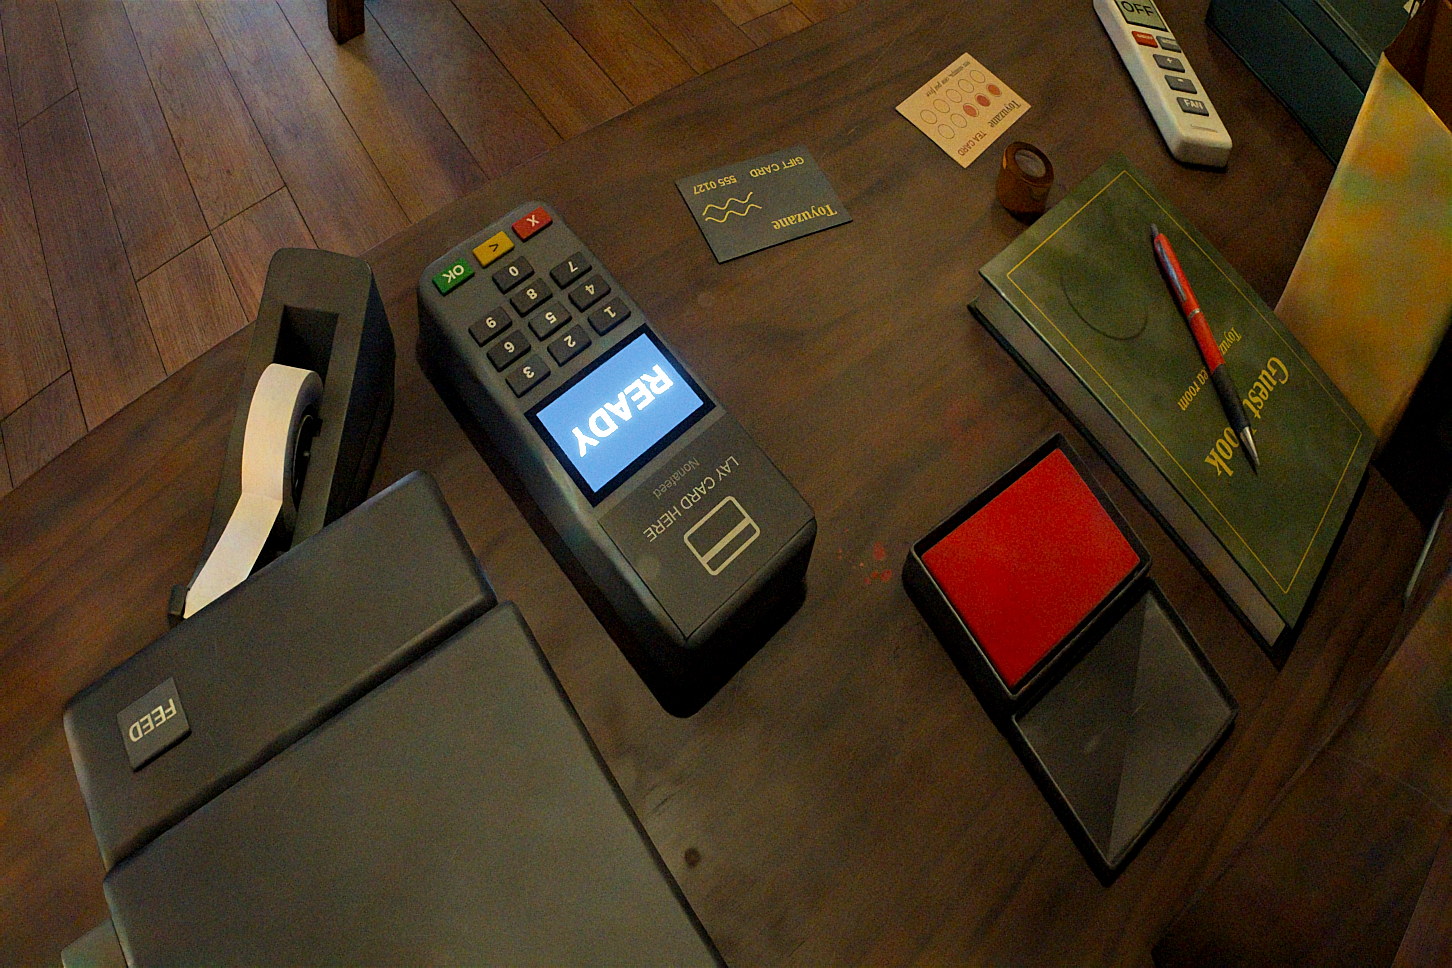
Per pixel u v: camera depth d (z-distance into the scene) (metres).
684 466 0.466
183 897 0.244
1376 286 0.551
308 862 0.257
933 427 0.541
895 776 0.444
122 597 0.421
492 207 0.571
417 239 0.552
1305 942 0.341
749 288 0.569
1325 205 0.564
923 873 0.423
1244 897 0.362
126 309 1.530
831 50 0.691
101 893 0.355
